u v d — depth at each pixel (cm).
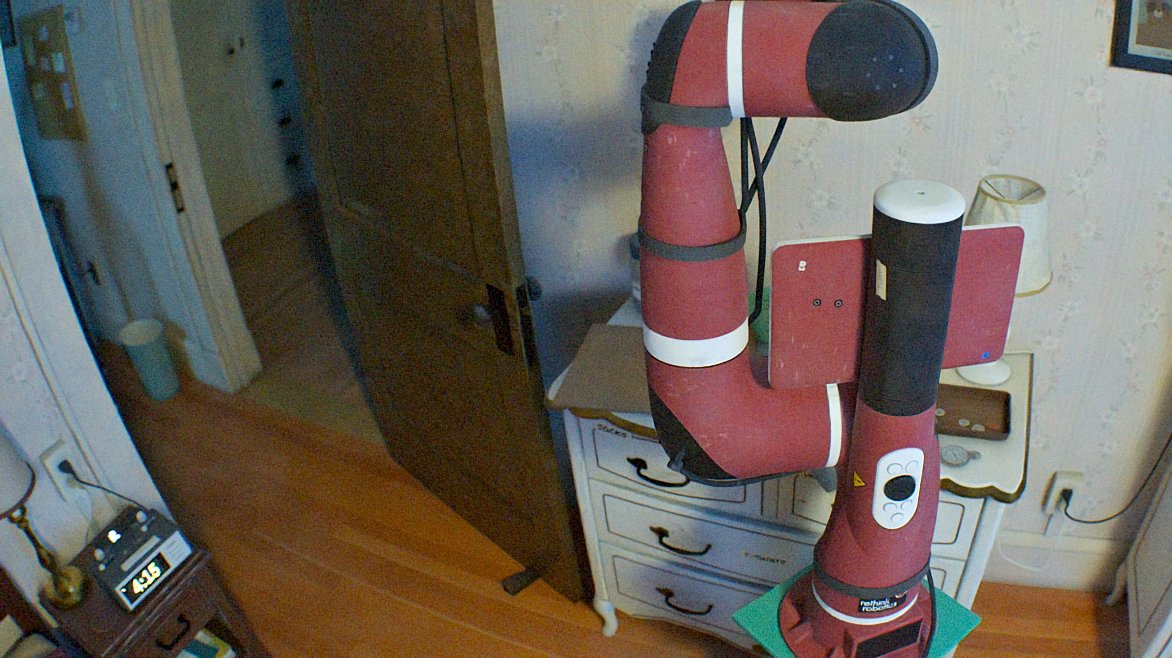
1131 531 166.9
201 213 242.2
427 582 191.4
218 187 381.8
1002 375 138.4
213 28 359.1
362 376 277.4
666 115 66.8
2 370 98.2
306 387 270.3
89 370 117.5
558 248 182.6
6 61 243.8
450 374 177.5
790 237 162.4
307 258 366.3
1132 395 151.9
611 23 153.9
